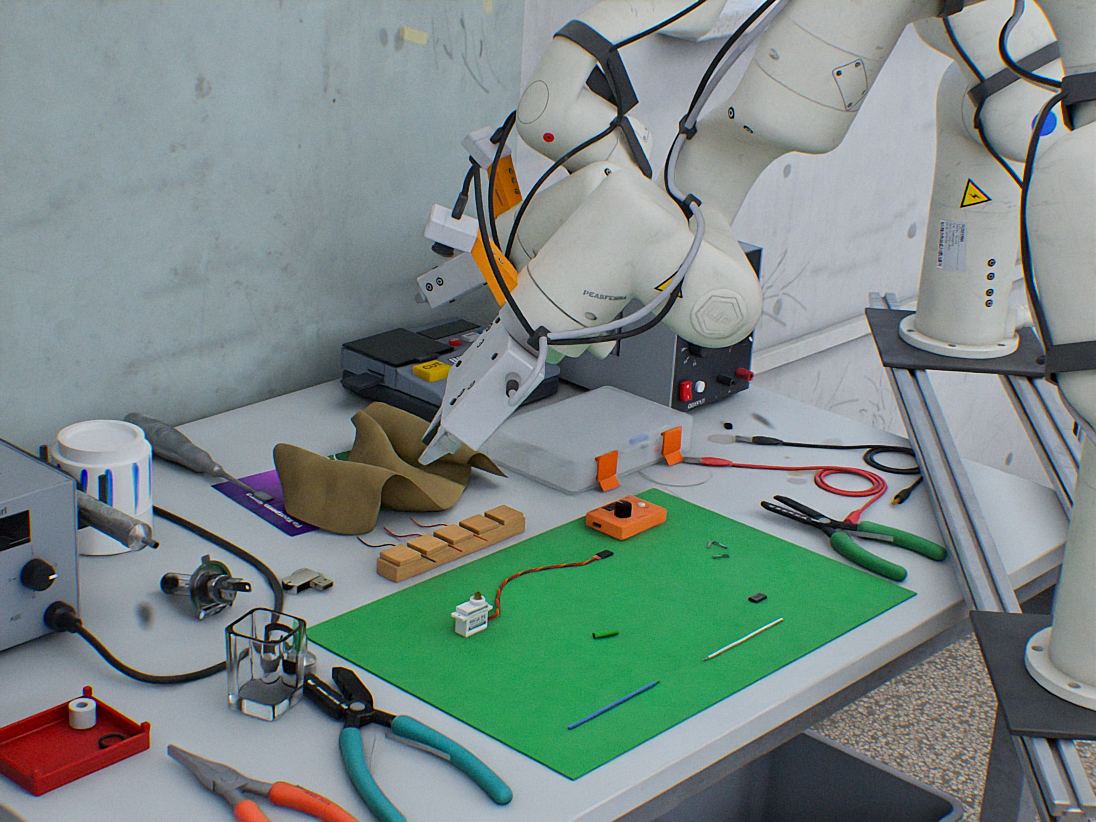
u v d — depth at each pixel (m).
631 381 1.971
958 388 3.064
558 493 1.785
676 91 2.330
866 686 1.595
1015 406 2.044
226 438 1.859
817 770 2.059
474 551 1.662
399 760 1.352
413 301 2.102
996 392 3.163
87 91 1.721
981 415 3.148
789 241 2.598
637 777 1.349
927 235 2.094
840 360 2.780
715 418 1.979
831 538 1.705
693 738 1.401
